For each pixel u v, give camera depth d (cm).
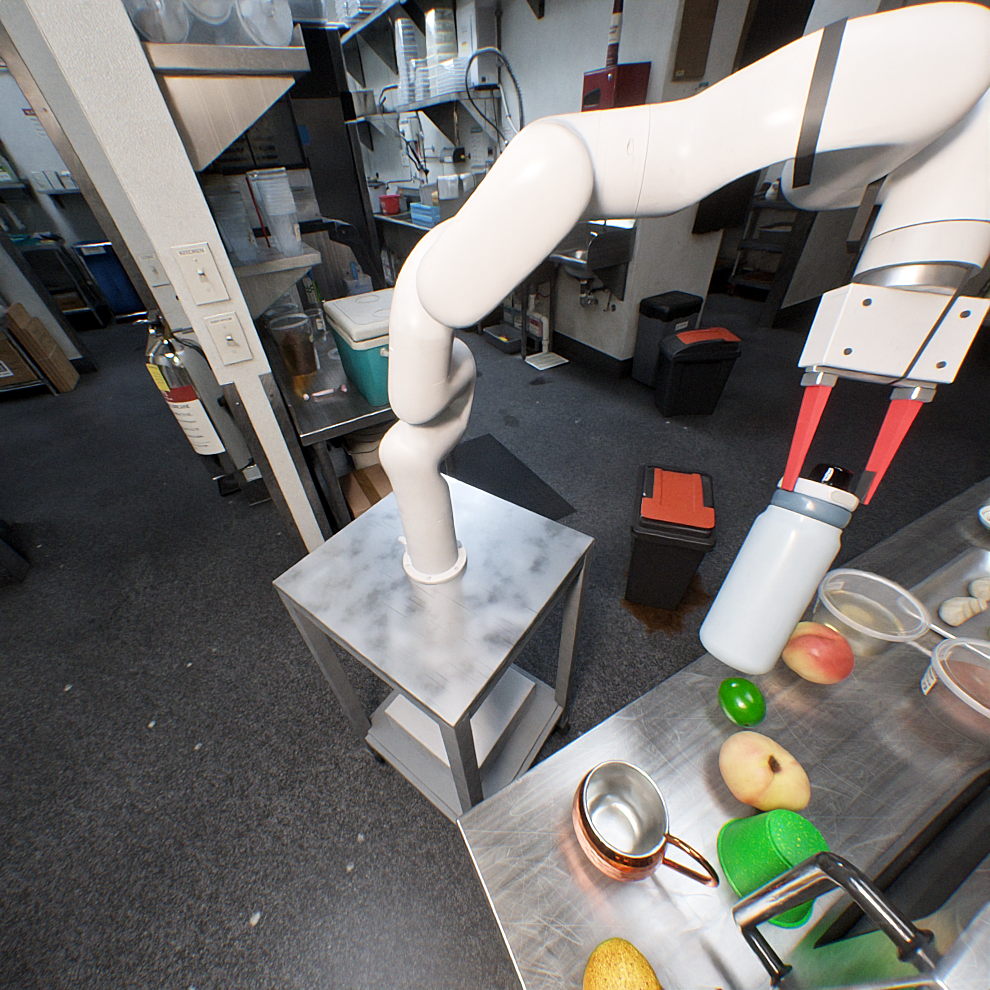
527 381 348.0
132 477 283.3
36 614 201.1
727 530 209.1
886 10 286.4
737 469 244.1
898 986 24.7
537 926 46.5
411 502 72.2
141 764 147.5
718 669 66.0
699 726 60.1
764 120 33.4
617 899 47.6
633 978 41.2
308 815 132.2
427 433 67.2
